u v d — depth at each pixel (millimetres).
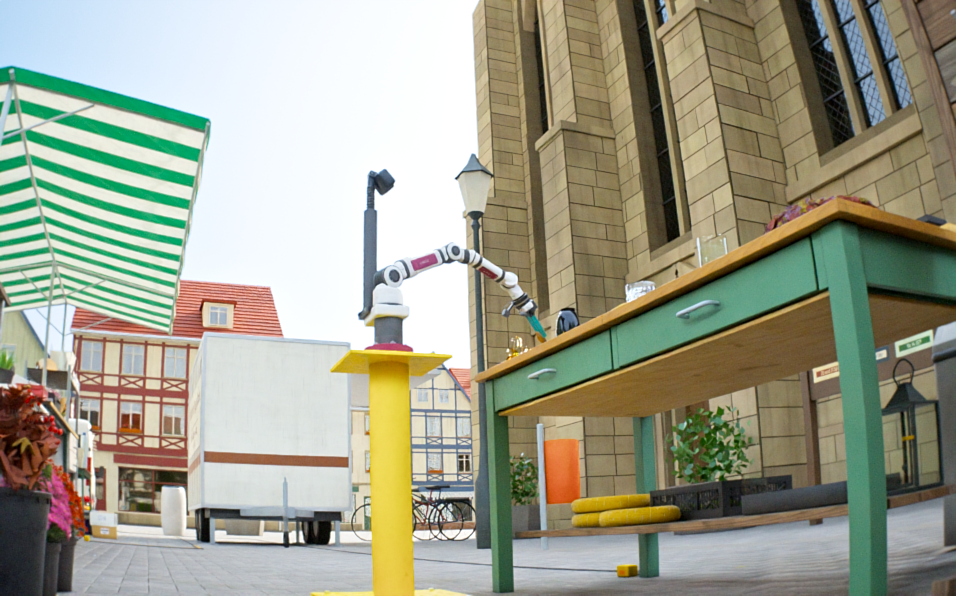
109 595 2187
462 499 13700
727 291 1782
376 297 2773
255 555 6381
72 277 6548
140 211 4873
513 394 2782
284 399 10121
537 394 2617
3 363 3417
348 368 2779
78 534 2138
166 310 7001
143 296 6705
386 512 2550
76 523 2133
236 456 9686
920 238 1576
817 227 1513
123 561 4107
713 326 1821
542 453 7370
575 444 7372
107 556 4483
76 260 6090
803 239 1557
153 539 10040
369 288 2877
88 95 3614
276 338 10277
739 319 1736
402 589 2489
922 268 1567
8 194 4676
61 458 5259
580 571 3713
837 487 1706
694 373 2261
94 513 8320
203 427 9608
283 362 10242
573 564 4383
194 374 11714
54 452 1551
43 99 3680
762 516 1709
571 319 3050
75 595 2029
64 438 5277
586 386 2385
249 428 9848
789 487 2361
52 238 5680
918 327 1836
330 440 10208
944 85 1557
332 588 3067
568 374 2441
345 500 10069
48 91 3533
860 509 1330
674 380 2358
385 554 2514
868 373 1387
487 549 8067
